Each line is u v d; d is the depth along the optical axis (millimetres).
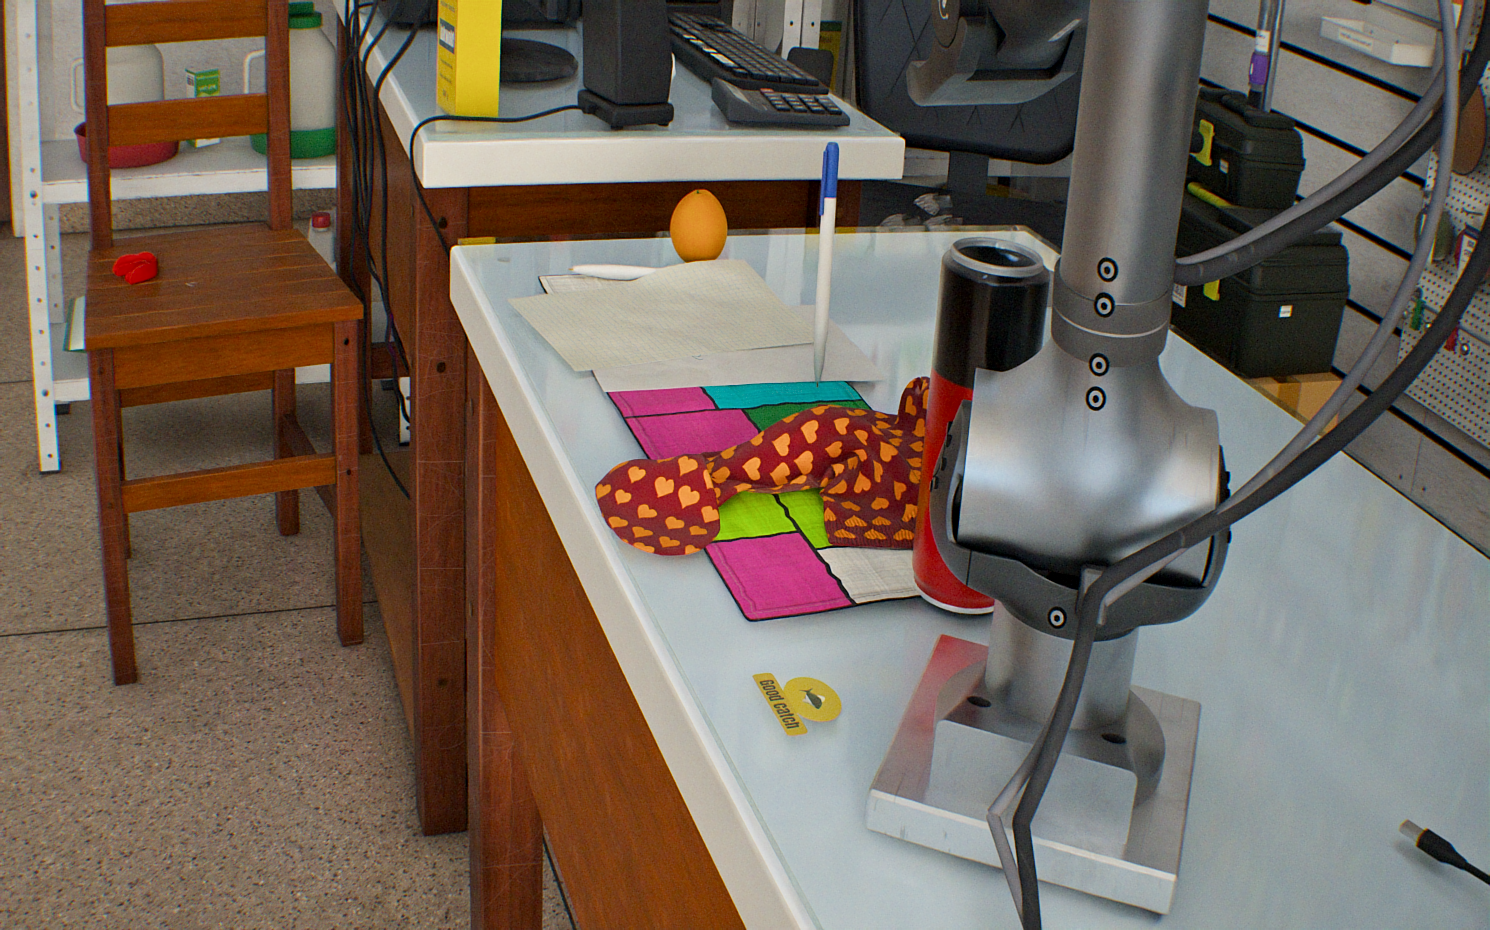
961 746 630
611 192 1792
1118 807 613
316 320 2114
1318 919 620
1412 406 2496
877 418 1022
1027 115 2550
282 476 2181
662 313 1162
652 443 961
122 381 2018
